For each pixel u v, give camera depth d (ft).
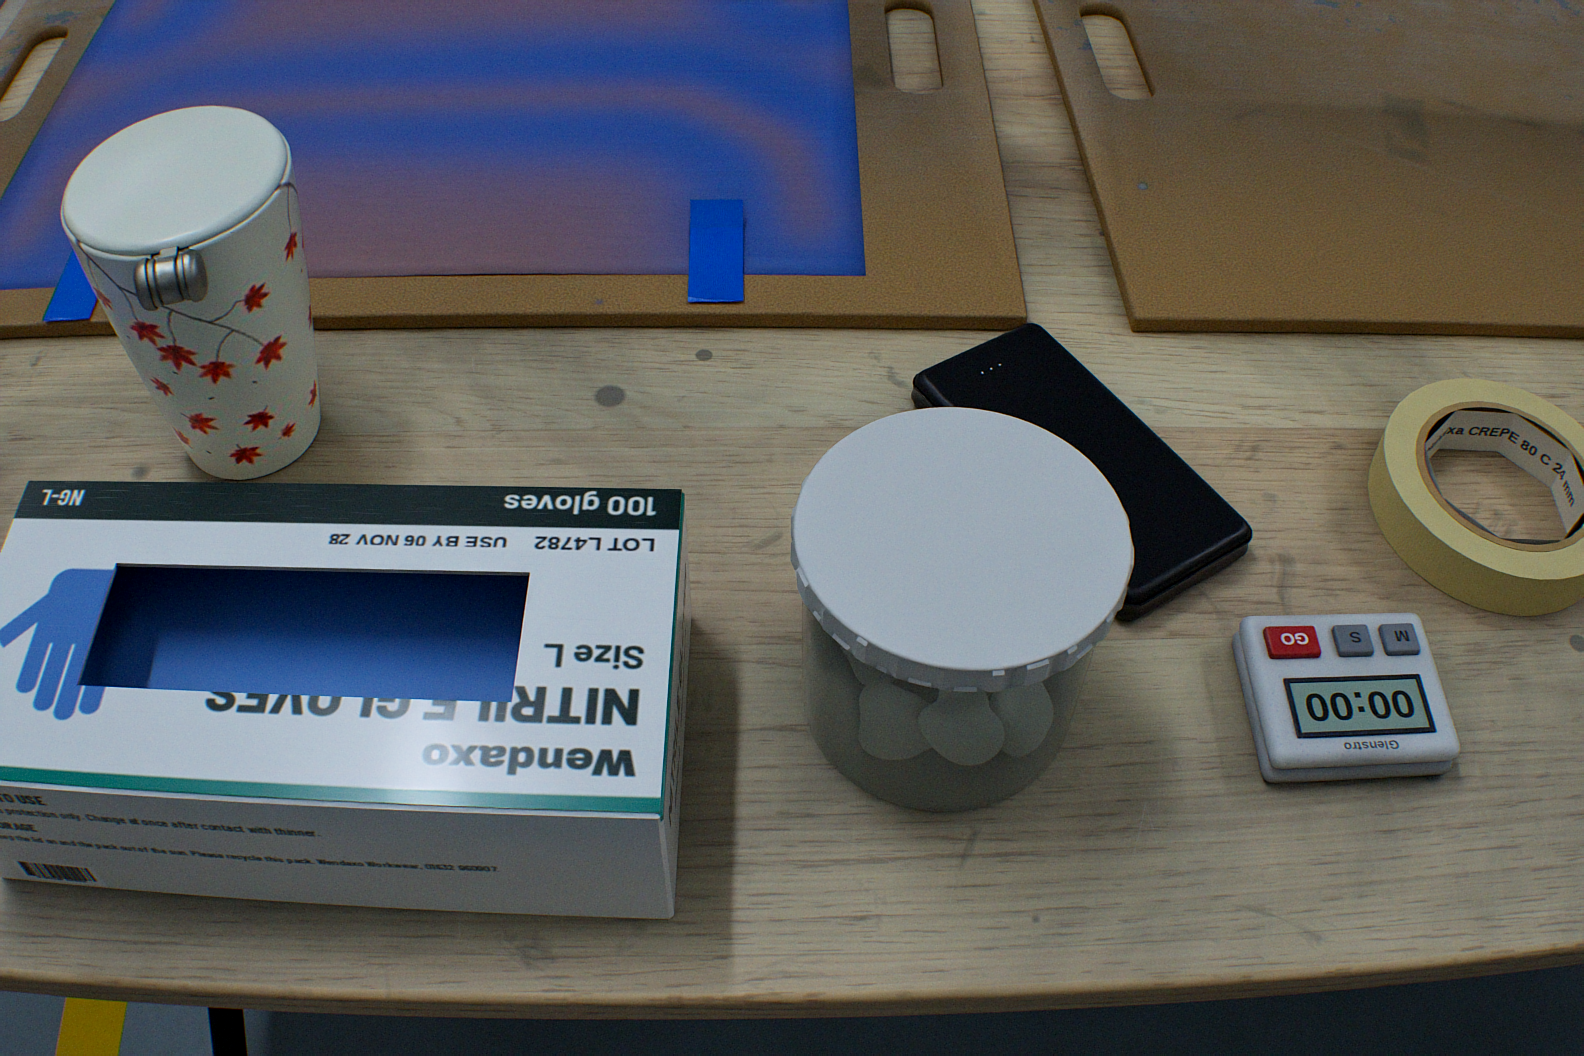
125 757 1.455
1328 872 1.657
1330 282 2.256
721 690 1.803
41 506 1.661
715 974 1.575
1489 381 2.059
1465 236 2.347
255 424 1.905
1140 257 2.275
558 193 2.342
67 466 2.008
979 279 2.231
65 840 1.516
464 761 1.467
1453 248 2.325
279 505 1.668
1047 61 2.665
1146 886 1.647
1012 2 2.794
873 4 2.718
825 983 1.571
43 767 1.442
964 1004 1.583
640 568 1.622
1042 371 2.073
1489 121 2.571
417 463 2.021
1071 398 2.042
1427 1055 3.953
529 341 2.172
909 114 2.495
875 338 2.189
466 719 1.498
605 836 1.467
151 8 2.728
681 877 1.647
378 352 2.155
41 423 2.060
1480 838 1.683
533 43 2.614
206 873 1.557
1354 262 2.289
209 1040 3.923
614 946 1.592
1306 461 2.057
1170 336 2.208
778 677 1.816
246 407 1.871
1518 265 2.307
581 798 1.445
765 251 2.260
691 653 1.836
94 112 2.503
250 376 1.834
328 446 2.038
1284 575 1.929
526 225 2.290
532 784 1.453
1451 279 2.275
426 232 2.279
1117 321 2.225
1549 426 2.005
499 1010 1.570
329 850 1.502
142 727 1.478
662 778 1.465
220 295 1.708
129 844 1.514
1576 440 1.991
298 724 1.487
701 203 2.282
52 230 2.292
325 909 1.607
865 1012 1.590
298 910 1.604
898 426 1.656
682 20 2.669
